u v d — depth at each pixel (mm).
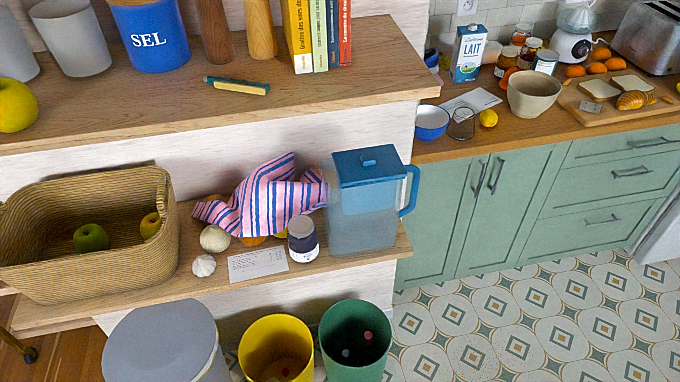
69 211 1086
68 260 863
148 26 728
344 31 746
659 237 1897
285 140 1135
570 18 1610
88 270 902
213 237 1033
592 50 1753
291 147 1155
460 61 1540
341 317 1678
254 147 1130
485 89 1569
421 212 1568
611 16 1837
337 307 1621
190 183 1170
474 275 1944
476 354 1793
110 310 978
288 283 1587
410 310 1943
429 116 1394
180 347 1283
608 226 1900
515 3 1704
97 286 953
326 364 1555
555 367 1748
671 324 1868
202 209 1116
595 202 1736
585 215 1787
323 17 711
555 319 1896
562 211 1733
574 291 1992
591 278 2040
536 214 1711
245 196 1049
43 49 860
